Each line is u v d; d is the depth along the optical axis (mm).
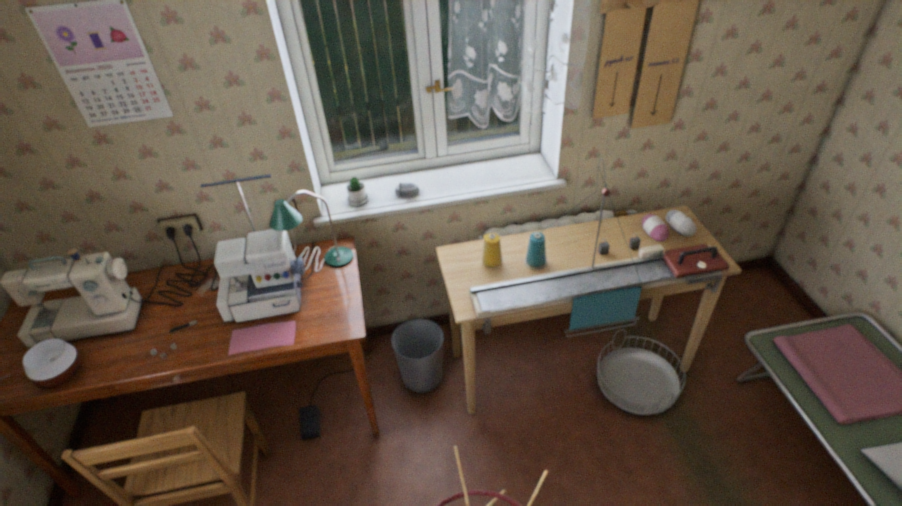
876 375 2446
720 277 2289
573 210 2862
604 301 2285
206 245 2588
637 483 2483
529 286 2301
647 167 2771
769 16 2373
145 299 2406
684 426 2670
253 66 2111
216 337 2228
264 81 2154
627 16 2229
